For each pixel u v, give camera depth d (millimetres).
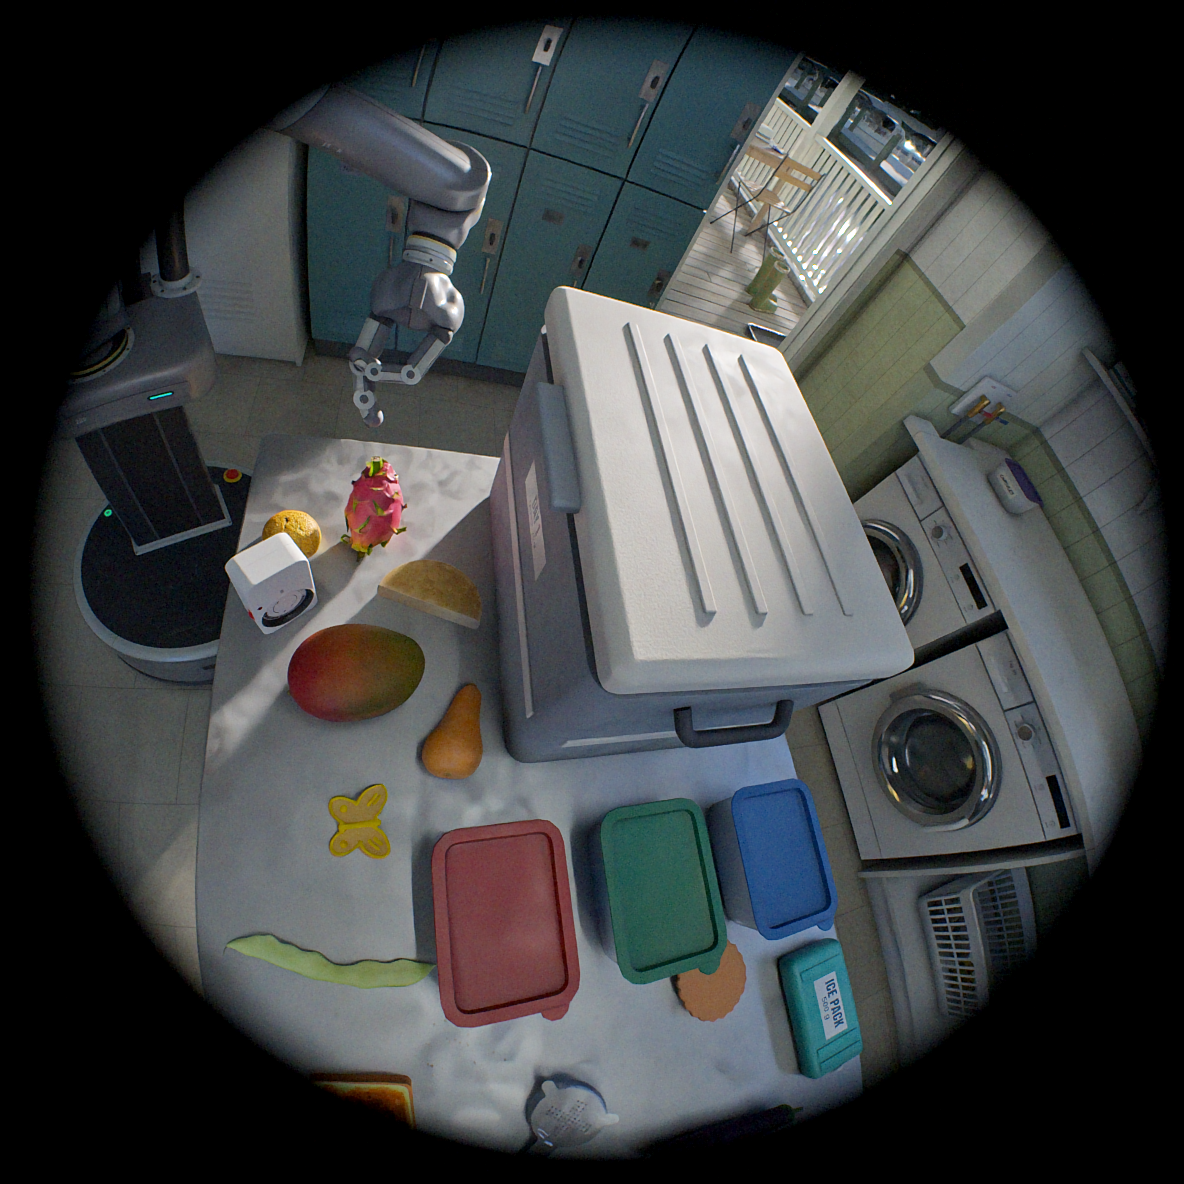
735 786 717
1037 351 1365
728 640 369
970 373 1439
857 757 1806
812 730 1960
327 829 510
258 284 1502
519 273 1707
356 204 1392
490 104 1211
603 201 1519
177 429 917
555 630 448
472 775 594
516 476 614
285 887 469
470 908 464
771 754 765
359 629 540
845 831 1799
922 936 1571
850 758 1837
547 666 466
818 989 582
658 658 339
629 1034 517
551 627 459
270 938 435
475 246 1592
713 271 3643
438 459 788
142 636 1030
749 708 490
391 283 540
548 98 1220
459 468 795
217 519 1195
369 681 512
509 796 598
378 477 631
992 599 1382
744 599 394
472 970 439
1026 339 1318
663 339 529
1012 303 1231
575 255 1676
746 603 393
